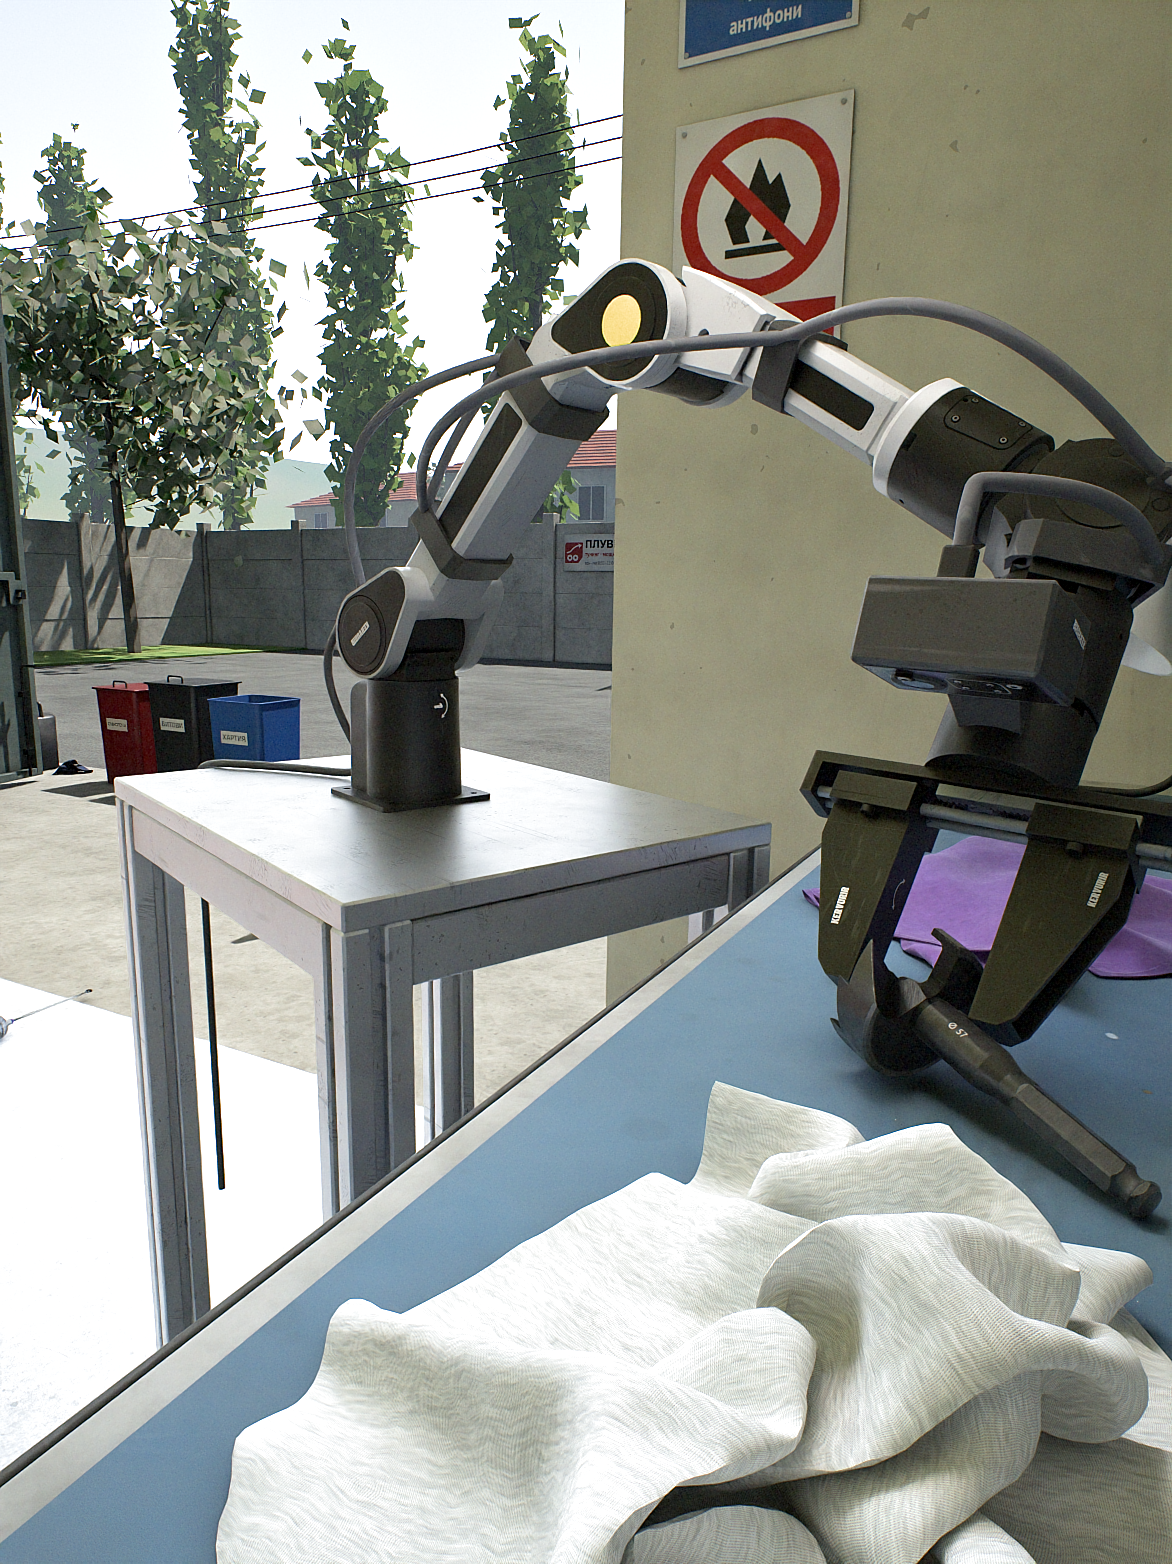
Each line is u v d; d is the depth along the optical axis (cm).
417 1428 21.0
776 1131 29.6
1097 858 36.4
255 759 484.2
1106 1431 18.6
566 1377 18.5
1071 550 40.7
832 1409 19.2
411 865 58.4
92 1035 240.0
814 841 121.9
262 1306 26.1
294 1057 230.1
